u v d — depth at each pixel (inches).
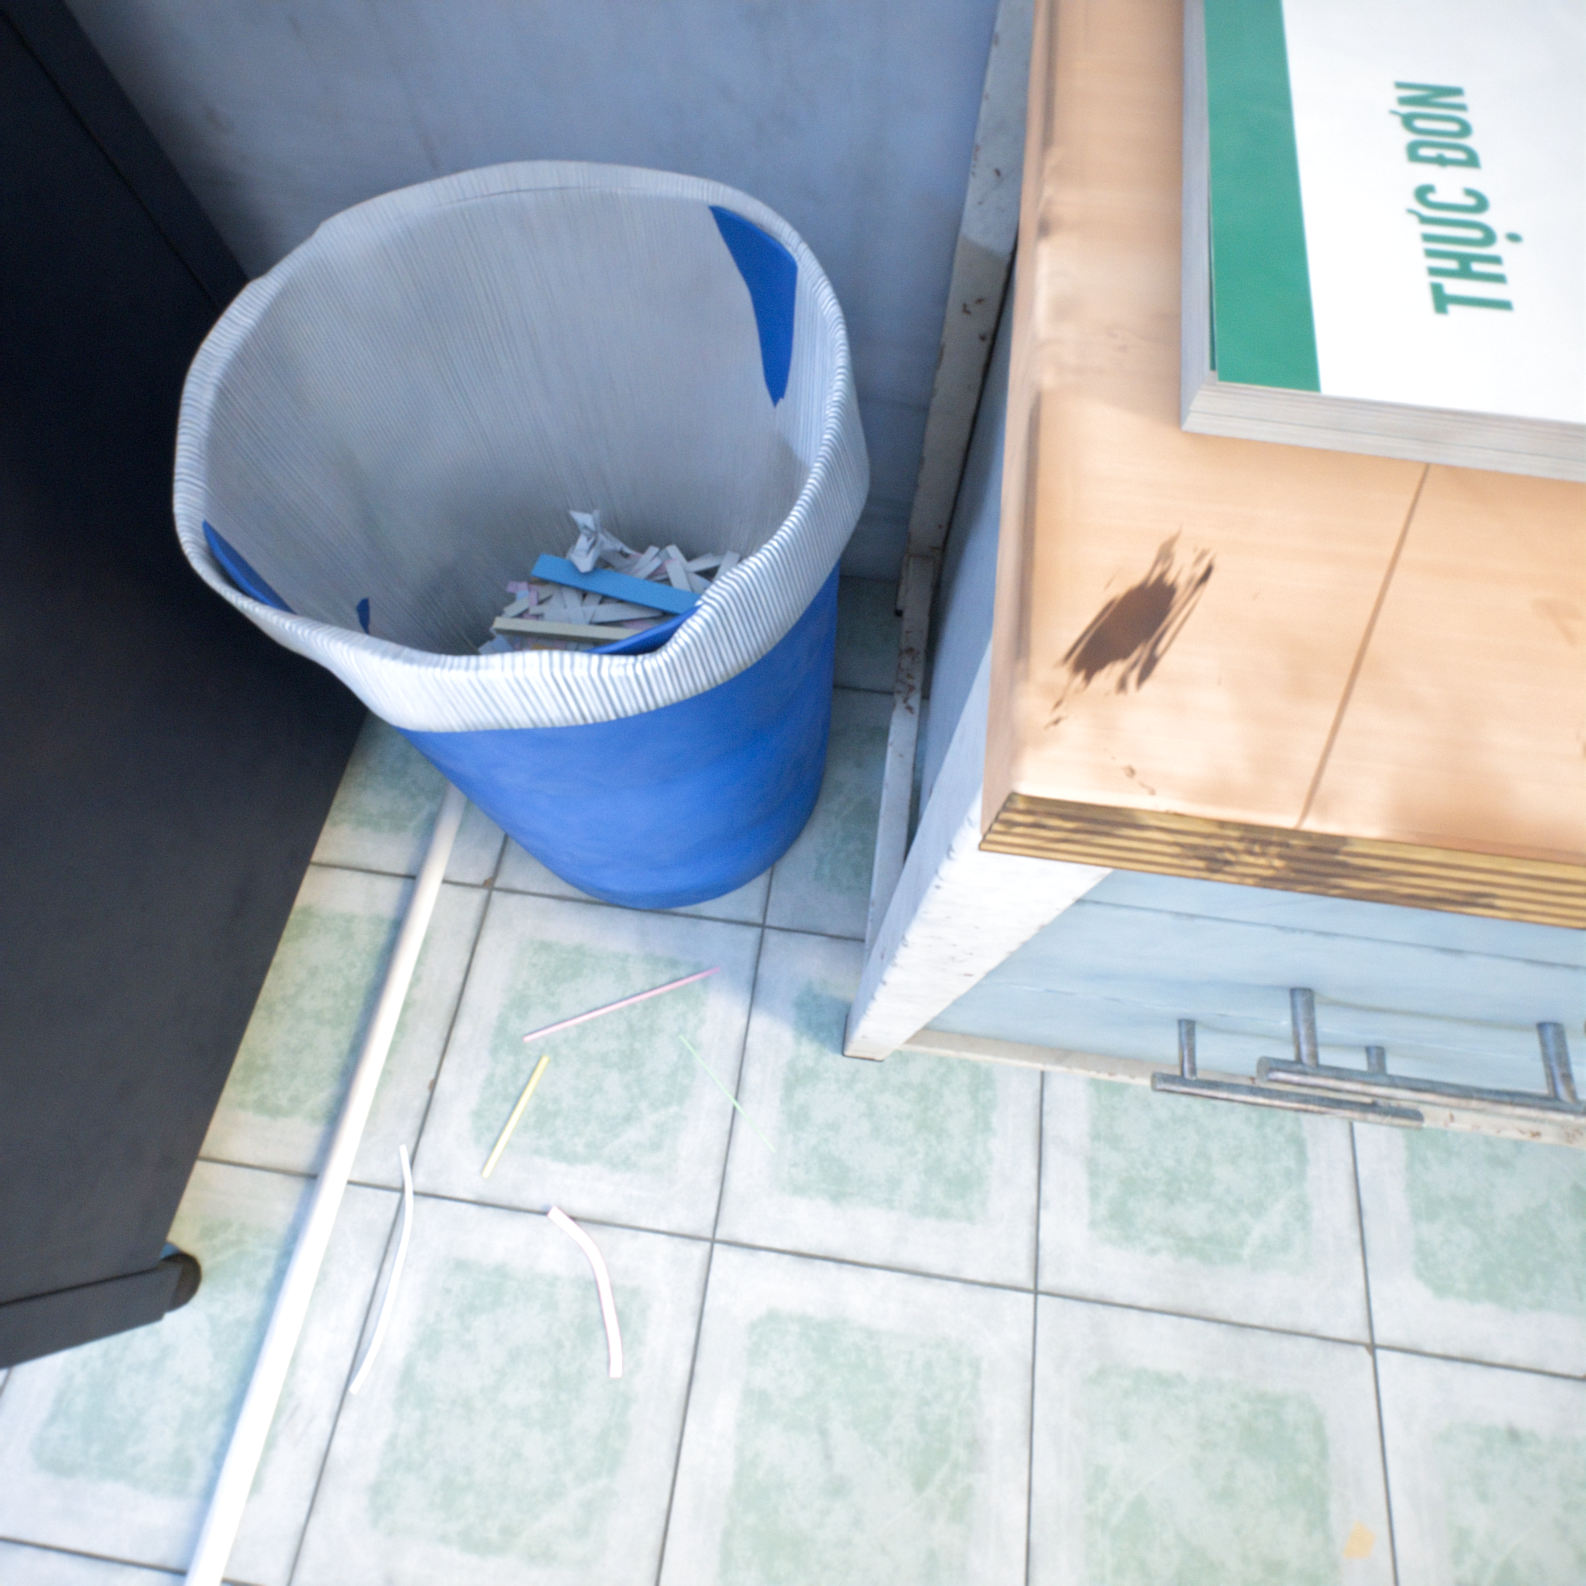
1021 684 3.38
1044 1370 28.34
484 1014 32.84
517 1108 31.47
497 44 21.74
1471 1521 26.77
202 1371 28.39
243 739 28.28
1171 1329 28.78
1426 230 3.88
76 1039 23.40
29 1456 27.51
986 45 20.31
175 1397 28.11
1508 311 3.67
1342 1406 27.94
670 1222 30.06
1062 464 3.79
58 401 20.60
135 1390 28.19
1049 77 4.94
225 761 27.60
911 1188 30.46
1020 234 5.26
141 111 24.63
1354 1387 28.14
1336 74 4.33
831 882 34.83
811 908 34.42
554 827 23.77
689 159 23.73
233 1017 29.54
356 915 34.35
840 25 20.34
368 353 21.53
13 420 19.61
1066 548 3.62
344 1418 27.88
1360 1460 27.38
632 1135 31.16
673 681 16.43
